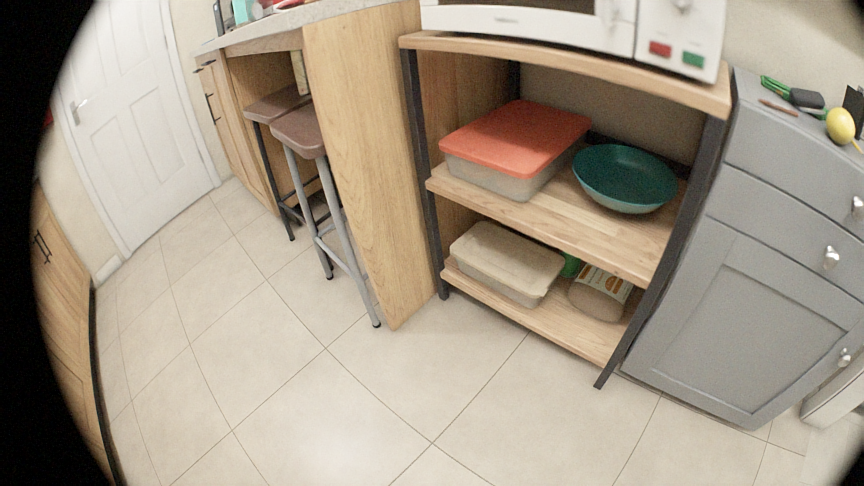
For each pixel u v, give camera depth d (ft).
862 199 0.788
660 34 1.079
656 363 2.410
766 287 1.459
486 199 2.439
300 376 2.944
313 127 2.362
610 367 2.491
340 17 1.621
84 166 2.858
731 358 1.861
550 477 2.214
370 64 1.961
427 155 2.553
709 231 1.566
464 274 3.320
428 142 2.718
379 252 2.768
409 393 2.866
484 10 1.507
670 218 2.213
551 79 2.967
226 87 3.048
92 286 3.457
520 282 2.837
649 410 2.549
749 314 1.619
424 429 2.600
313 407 2.702
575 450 2.375
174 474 1.749
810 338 1.310
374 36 1.876
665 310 2.053
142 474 1.540
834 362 1.161
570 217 2.261
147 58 3.345
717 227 1.519
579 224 2.205
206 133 5.177
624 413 2.571
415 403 2.790
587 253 2.023
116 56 2.683
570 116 2.801
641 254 1.976
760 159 1.174
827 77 1.238
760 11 1.388
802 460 1.566
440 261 3.279
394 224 2.786
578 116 2.791
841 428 1.550
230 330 3.299
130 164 3.877
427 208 2.834
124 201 3.958
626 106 2.658
